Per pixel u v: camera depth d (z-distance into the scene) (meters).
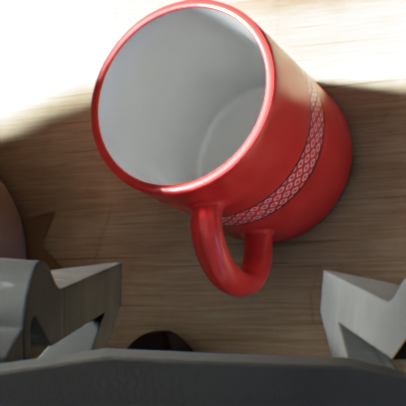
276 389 0.111
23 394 0.112
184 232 0.469
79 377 0.111
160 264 0.470
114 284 0.220
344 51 0.452
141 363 0.111
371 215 0.428
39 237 0.506
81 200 0.500
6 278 0.154
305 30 0.464
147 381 0.111
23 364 0.113
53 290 0.168
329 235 0.435
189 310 0.458
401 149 0.429
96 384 0.112
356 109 0.443
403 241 0.419
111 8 0.521
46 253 0.502
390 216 0.424
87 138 0.508
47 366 0.111
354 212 0.432
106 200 0.493
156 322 0.464
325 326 0.222
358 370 0.110
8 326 0.151
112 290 0.218
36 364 0.112
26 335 0.153
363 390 0.111
